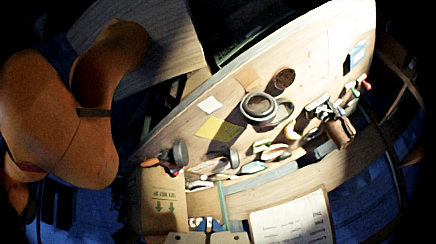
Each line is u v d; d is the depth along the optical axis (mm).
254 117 292
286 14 466
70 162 88
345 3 100
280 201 728
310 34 197
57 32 309
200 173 782
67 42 567
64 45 568
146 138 462
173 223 504
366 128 450
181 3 244
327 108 380
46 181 703
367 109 434
